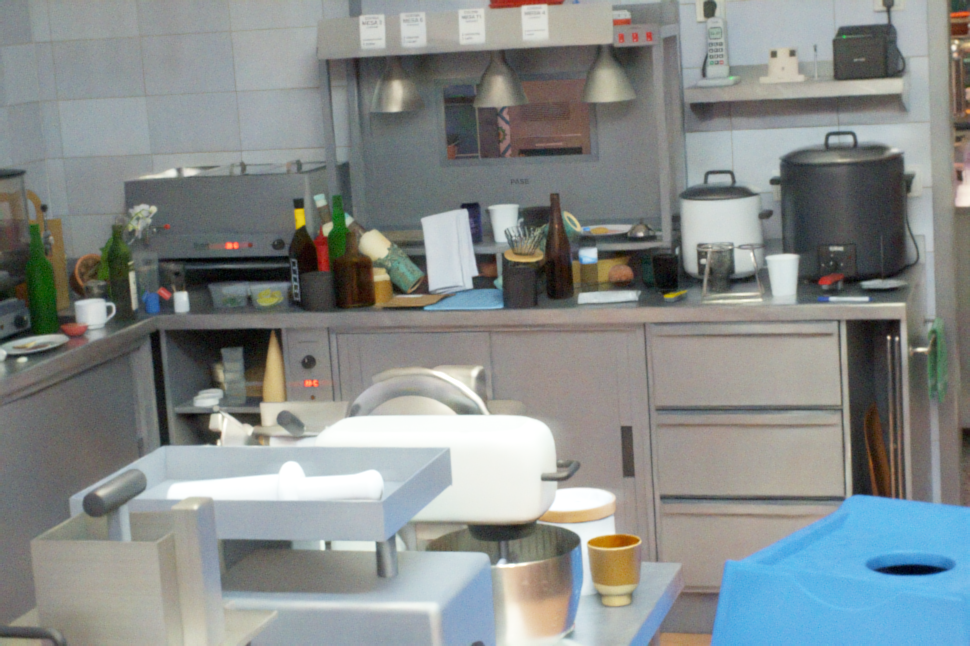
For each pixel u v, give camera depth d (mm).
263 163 6163
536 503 2554
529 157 5957
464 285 5705
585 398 5445
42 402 5172
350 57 6009
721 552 5369
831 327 5155
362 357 5580
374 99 5866
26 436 5094
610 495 3064
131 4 6258
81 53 6335
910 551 3313
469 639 2228
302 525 2136
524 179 5976
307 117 6163
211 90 6235
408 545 2658
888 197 5397
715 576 5386
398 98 5825
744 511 5306
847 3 5656
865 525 3443
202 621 1891
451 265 5708
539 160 5950
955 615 2959
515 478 2543
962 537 3338
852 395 5295
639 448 5428
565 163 5933
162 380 6451
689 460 5348
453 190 6044
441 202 6061
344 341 5587
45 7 6341
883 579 3168
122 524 1911
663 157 5576
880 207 5386
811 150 5439
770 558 3277
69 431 5304
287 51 6143
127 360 5623
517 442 2540
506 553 2621
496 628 2549
